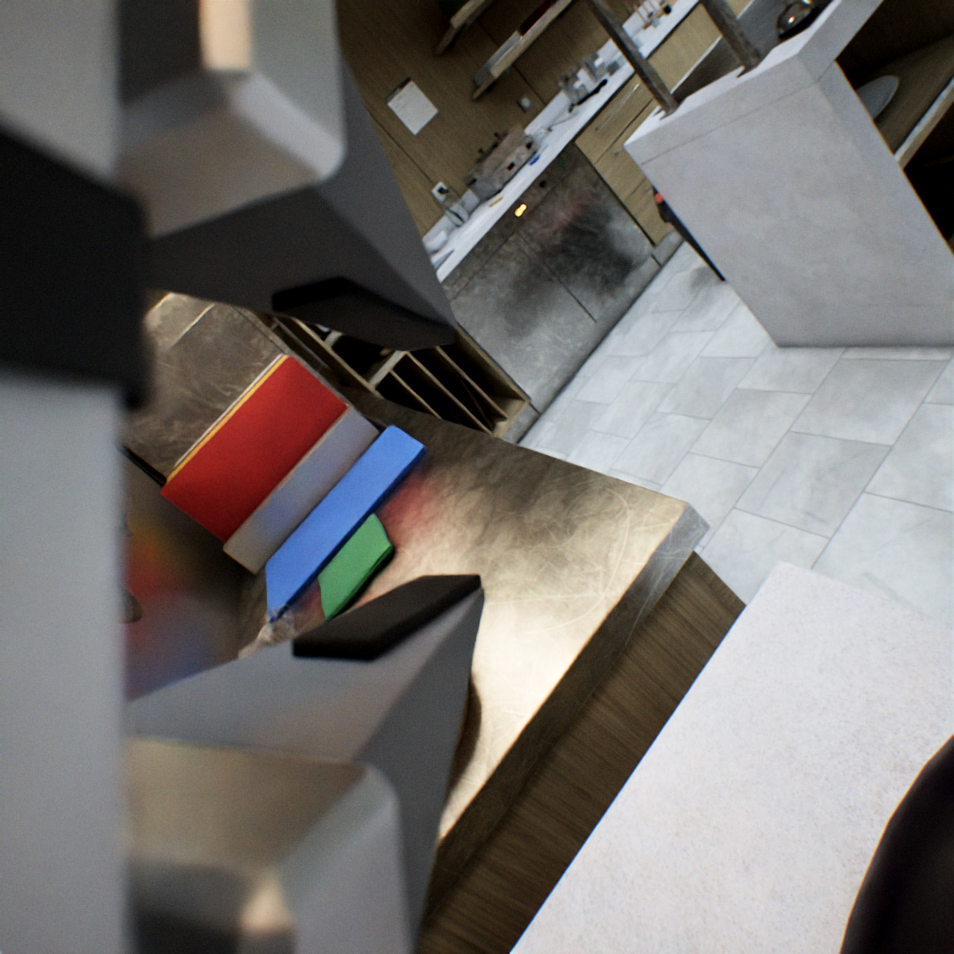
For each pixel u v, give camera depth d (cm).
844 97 129.7
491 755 51.8
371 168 5.7
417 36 330.7
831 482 153.3
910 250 142.3
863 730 33.6
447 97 338.3
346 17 317.5
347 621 6.4
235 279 5.9
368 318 7.1
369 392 277.5
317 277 6.1
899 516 134.5
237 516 143.1
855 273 158.7
